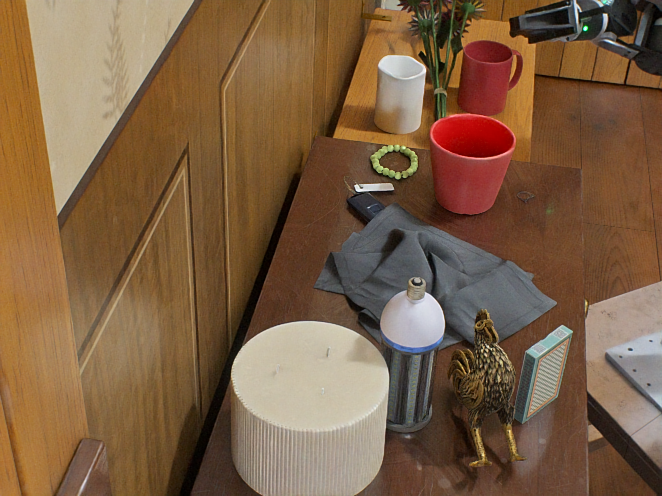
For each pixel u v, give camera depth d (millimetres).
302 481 986
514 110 1797
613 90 3466
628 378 1742
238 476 1033
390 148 1489
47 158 566
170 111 839
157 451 942
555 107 3366
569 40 1490
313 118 1603
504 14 3400
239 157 1117
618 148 3190
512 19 1437
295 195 1406
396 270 1244
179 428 1013
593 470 2207
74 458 669
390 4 3402
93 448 675
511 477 1045
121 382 806
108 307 751
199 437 1107
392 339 1016
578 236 1358
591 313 1868
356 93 1822
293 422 956
